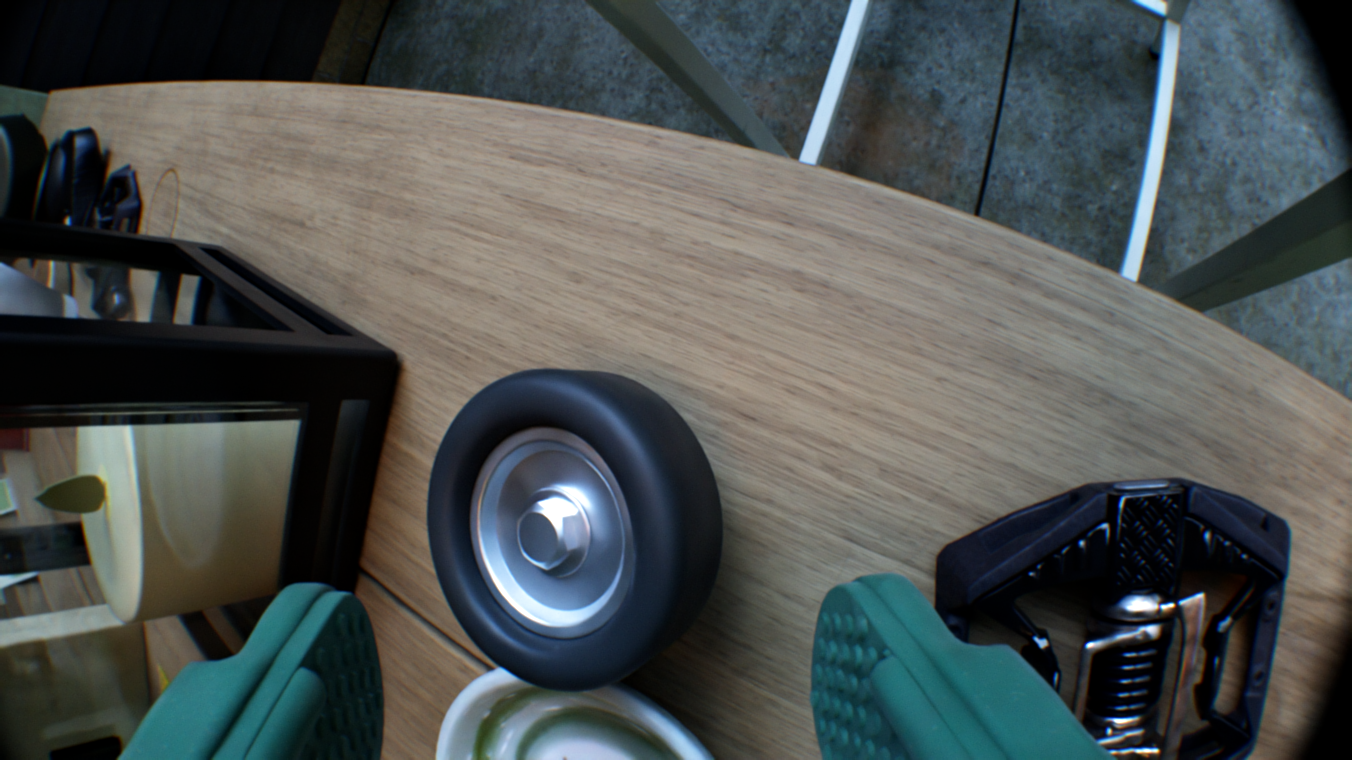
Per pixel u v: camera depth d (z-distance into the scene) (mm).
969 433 132
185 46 1003
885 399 140
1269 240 240
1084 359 120
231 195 257
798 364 148
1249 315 680
